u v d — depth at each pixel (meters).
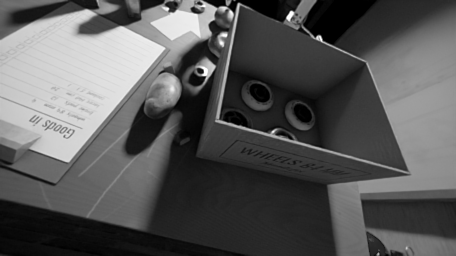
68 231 0.362
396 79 0.775
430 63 0.671
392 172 0.234
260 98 0.374
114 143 0.263
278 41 0.327
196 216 0.257
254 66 0.390
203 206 0.266
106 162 0.249
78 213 0.215
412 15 0.811
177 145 0.292
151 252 0.365
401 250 0.602
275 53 0.352
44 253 0.239
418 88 0.679
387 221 0.669
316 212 0.327
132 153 0.265
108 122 0.271
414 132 0.640
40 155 0.225
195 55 0.398
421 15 0.770
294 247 0.285
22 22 0.296
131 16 0.378
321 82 0.407
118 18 0.370
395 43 0.843
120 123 0.278
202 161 0.296
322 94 0.442
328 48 0.327
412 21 0.800
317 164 0.245
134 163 0.260
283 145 0.197
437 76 0.634
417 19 0.781
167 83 0.276
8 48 0.267
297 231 0.299
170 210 0.249
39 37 0.290
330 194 0.356
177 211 0.252
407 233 0.603
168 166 0.274
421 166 0.587
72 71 0.284
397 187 0.630
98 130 0.260
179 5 0.439
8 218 0.341
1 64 0.254
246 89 0.369
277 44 0.333
